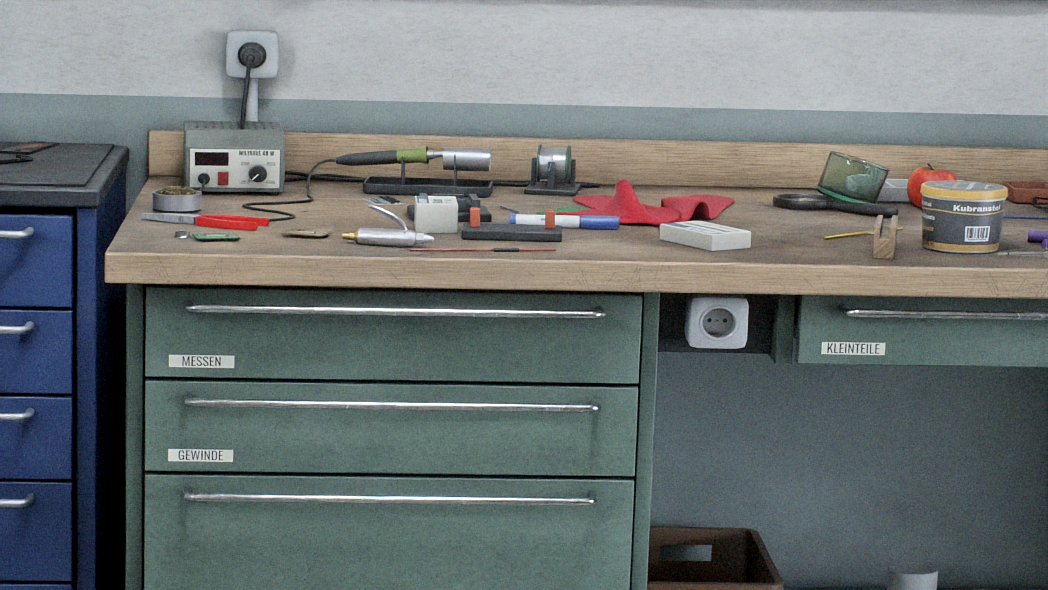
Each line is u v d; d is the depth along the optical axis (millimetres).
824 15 3809
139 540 3244
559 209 3532
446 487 3235
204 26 3755
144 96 3769
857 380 3921
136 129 3778
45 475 3378
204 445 3204
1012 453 3959
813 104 3834
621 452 3240
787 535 3963
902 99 3841
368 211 3489
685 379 3904
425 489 3233
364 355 3195
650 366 3241
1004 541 3987
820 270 3164
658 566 3885
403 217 3446
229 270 3118
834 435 3936
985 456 3958
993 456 3958
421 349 3198
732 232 3256
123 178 3725
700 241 3254
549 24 3786
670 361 3897
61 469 3378
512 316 3158
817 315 3221
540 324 3201
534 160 3721
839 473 3948
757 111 3830
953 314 3191
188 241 3202
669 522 3947
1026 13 3827
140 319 3189
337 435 3213
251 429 3204
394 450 3221
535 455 3234
